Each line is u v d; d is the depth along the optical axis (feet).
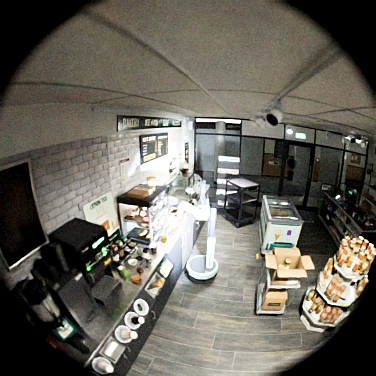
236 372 4.052
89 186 5.844
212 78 3.124
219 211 18.083
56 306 2.753
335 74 1.545
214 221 8.566
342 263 4.614
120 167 7.546
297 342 4.751
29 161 3.350
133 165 8.564
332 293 4.442
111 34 1.192
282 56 1.594
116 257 6.216
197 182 8.418
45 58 1.214
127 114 7.559
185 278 9.686
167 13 0.963
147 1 0.764
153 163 10.578
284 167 17.135
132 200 7.058
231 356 4.872
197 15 1.001
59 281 3.200
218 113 12.288
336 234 11.111
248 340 5.552
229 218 16.670
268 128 16.567
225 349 5.260
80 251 3.676
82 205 5.552
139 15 0.948
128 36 1.315
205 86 3.881
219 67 2.420
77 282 3.550
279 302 6.135
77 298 3.450
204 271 9.180
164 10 0.914
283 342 5.003
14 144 2.871
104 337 3.229
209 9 0.899
